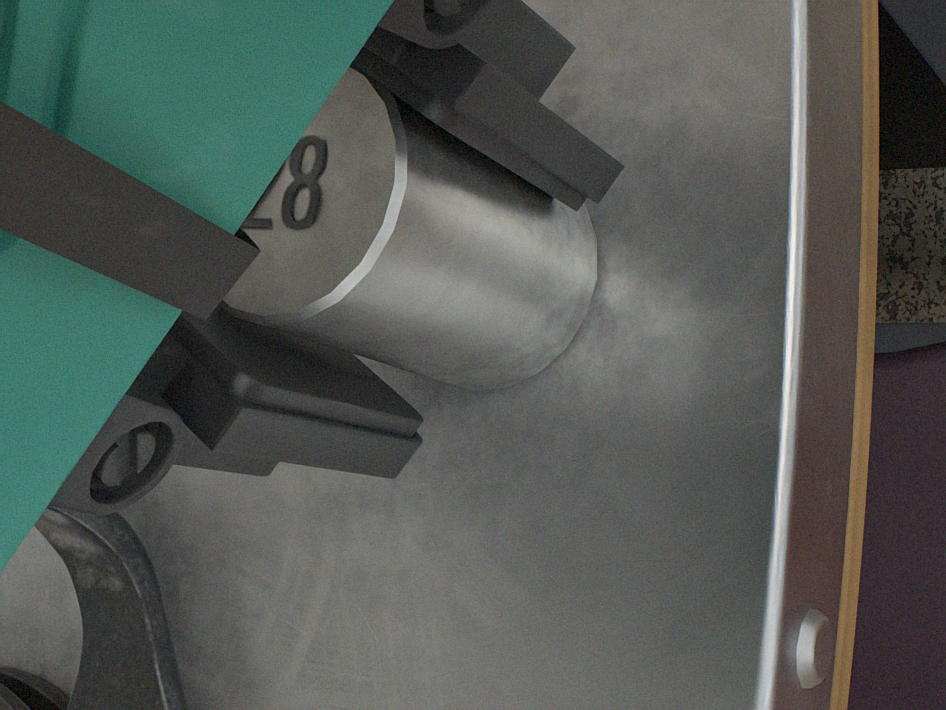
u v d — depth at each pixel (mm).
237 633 201
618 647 166
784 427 157
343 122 149
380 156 145
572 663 169
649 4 173
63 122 85
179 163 93
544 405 176
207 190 97
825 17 164
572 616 170
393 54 136
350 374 170
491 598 177
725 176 164
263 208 154
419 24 125
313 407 153
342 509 193
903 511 561
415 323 156
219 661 203
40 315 94
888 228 984
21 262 89
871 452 572
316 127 151
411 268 149
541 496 175
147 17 83
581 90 178
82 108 84
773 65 161
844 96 169
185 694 206
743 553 158
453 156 151
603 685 166
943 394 555
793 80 160
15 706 209
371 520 190
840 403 167
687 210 167
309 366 162
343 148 148
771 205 160
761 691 154
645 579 165
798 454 157
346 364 173
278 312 151
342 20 94
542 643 172
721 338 162
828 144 164
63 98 84
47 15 78
